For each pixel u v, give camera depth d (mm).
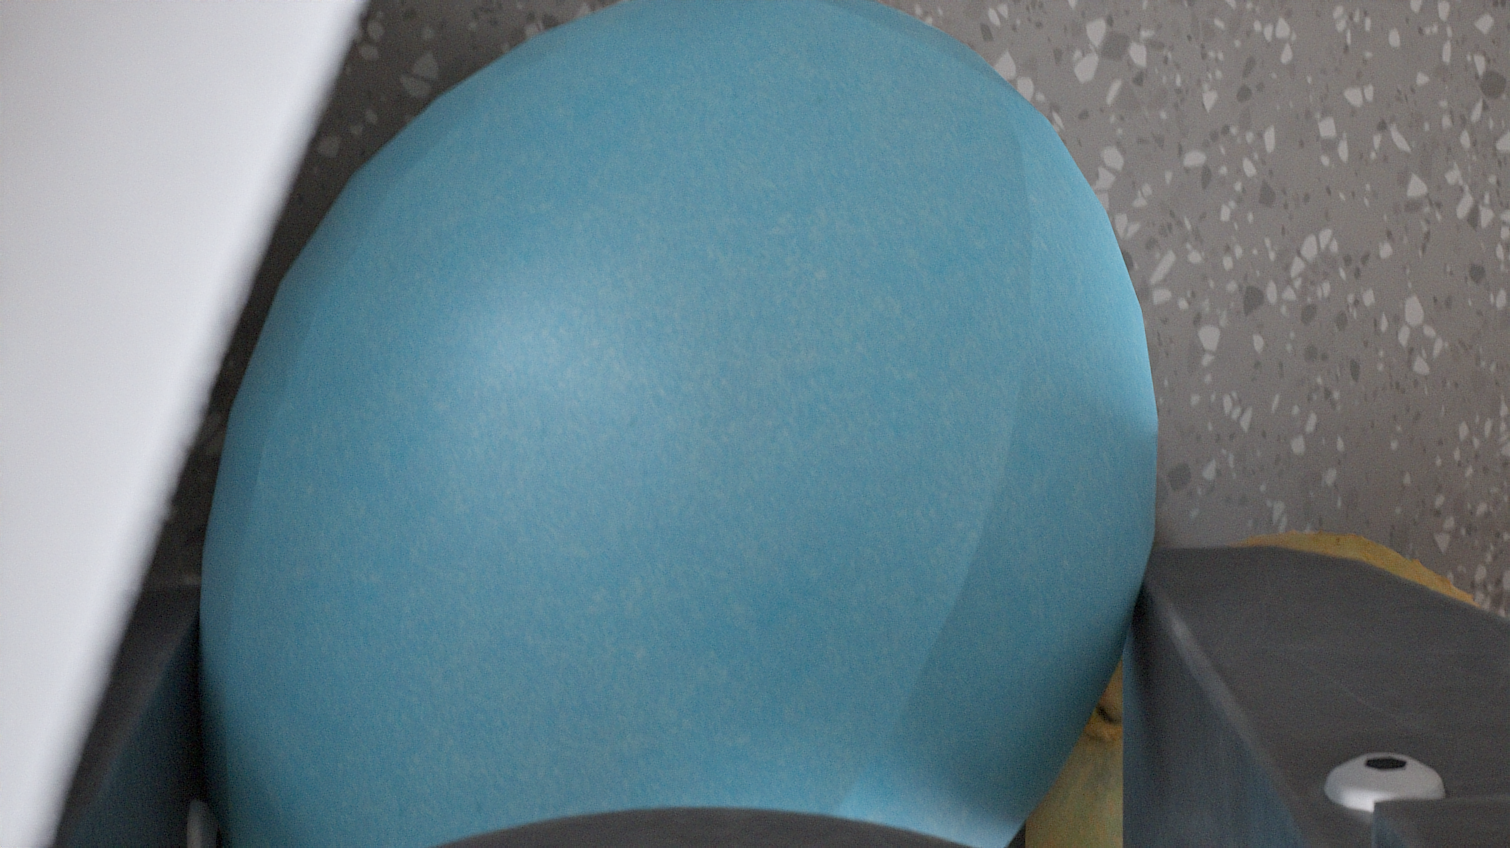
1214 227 260
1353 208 270
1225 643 174
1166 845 183
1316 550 243
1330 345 272
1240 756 157
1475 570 290
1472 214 281
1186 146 257
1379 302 275
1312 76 264
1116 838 233
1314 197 267
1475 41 277
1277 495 271
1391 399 278
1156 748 186
